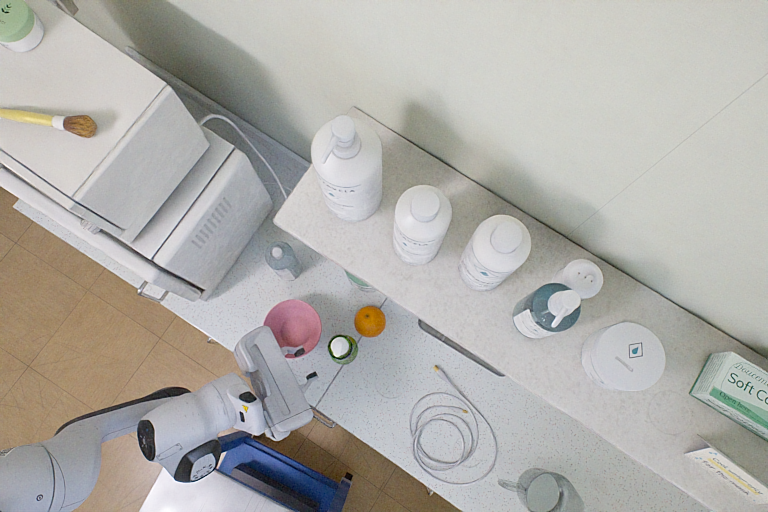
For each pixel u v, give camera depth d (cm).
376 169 80.3
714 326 95.6
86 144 94.9
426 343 148.2
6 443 221.6
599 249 94.8
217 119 158.4
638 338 87.5
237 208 130.8
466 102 78.7
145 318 229.3
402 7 68.7
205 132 120.2
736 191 63.1
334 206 91.2
